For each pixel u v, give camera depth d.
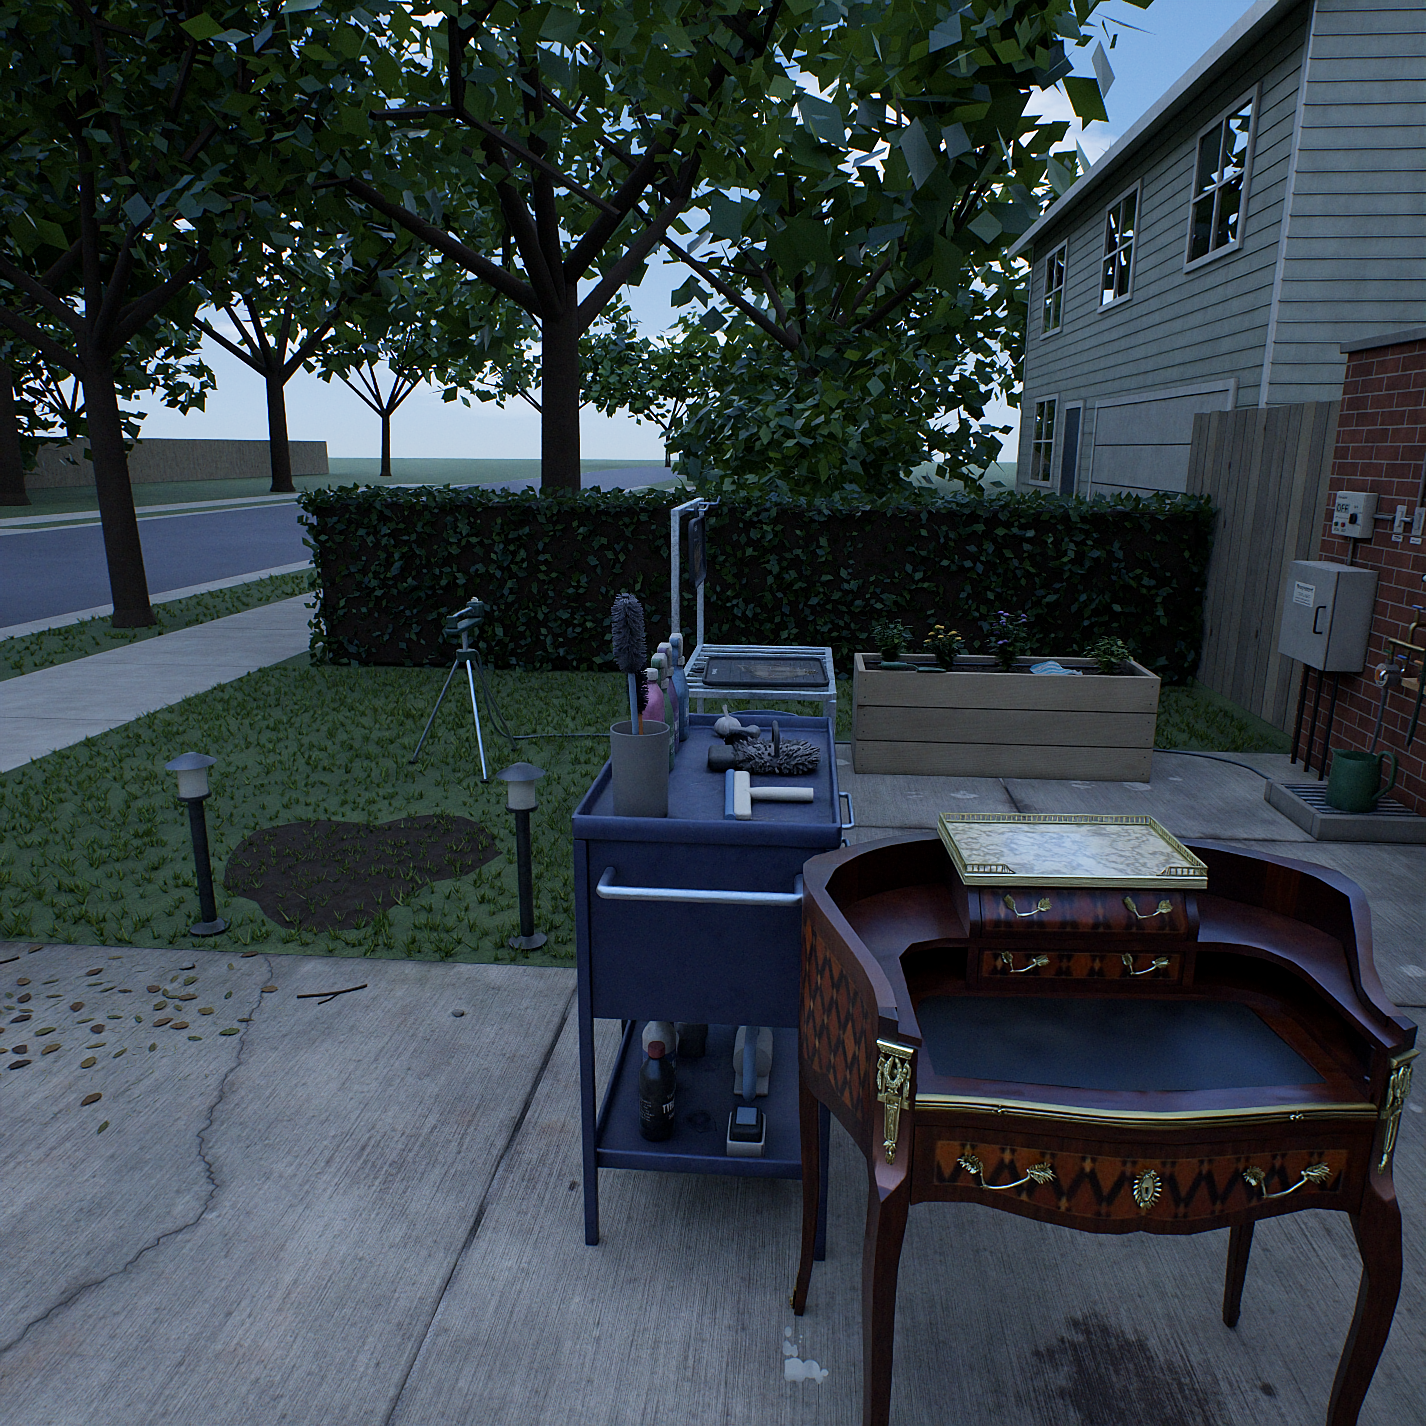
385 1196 2.171
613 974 1.901
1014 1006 1.497
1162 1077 1.330
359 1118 2.422
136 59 6.819
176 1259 2.000
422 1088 2.537
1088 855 1.585
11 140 8.893
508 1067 2.625
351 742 5.363
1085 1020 1.462
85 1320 1.859
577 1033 2.779
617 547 7.047
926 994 1.529
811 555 6.911
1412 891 3.711
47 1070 2.600
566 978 3.066
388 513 7.064
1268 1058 1.373
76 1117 2.419
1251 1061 1.366
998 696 4.868
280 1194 2.175
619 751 1.848
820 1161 1.949
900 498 6.829
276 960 3.163
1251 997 1.517
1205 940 1.517
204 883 3.310
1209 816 4.460
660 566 7.065
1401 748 4.400
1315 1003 1.484
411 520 7.132
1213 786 4.859
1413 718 3.727
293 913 3.434
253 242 10.317
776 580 6.994
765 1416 1.683
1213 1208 1.286
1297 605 4.972
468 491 7.015
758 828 1.796
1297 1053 1.386
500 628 7.168
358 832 4.196
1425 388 4.295
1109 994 1.532
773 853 1.818
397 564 7.140
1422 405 4.313
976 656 5.260
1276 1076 1.334
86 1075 2.580
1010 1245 2.048
